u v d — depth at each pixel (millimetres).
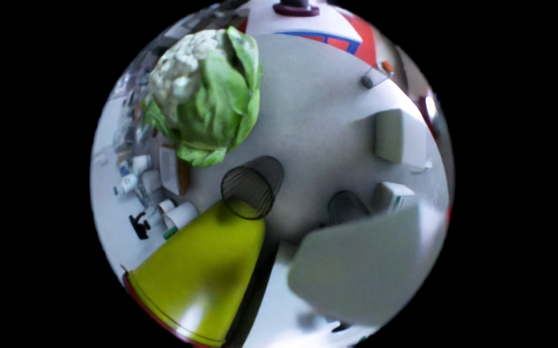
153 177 256
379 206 168
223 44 63
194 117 98
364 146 173
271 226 267
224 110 112
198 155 153
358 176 192
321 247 61
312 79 159
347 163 191
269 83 177
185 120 97
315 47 128
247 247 175
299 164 212
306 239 83
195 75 71
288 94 178
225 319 66
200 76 69
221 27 560
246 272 148
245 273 145
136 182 306
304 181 219
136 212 257
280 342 52
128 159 355
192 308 51
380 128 138
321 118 179
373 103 142
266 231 275
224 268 121
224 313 73
